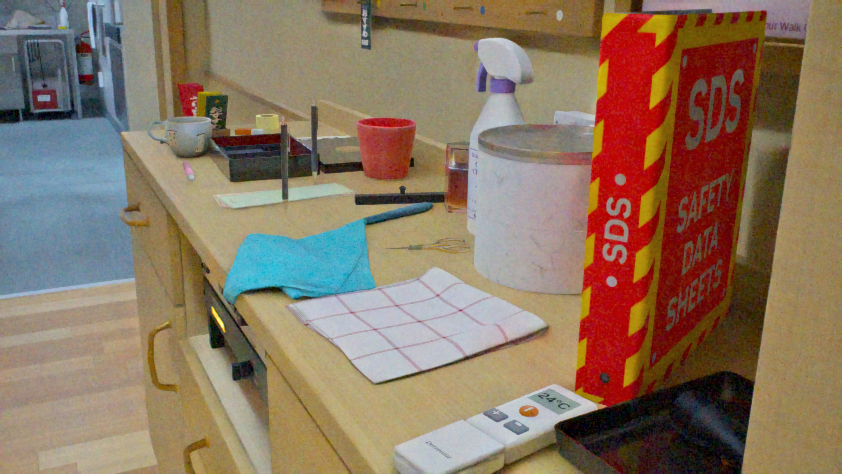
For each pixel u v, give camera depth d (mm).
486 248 945
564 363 743
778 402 182
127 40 4131
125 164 1844
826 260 167
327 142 1665
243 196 1294
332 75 1993
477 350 754
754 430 190
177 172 1467
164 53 3292
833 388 169
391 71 1676
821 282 169
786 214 175
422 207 1224
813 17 163
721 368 737
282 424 805
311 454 722
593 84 1091
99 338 2880
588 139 988
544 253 897
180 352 1395
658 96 583
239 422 1144
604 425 617
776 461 185
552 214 883
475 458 558
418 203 1229
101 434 2269
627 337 641
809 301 172
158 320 1624
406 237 1108
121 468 2112
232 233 1115
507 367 734
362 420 641
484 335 769
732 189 774
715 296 795
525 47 1226
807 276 172
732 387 676
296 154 1582
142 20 3576
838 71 159
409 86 1607
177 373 1461
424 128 1569
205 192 1330
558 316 849
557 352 766
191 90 1807
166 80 3324
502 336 774
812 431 175
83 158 5798
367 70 1790
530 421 606
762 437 188
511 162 888
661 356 687
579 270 902
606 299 645
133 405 2428
